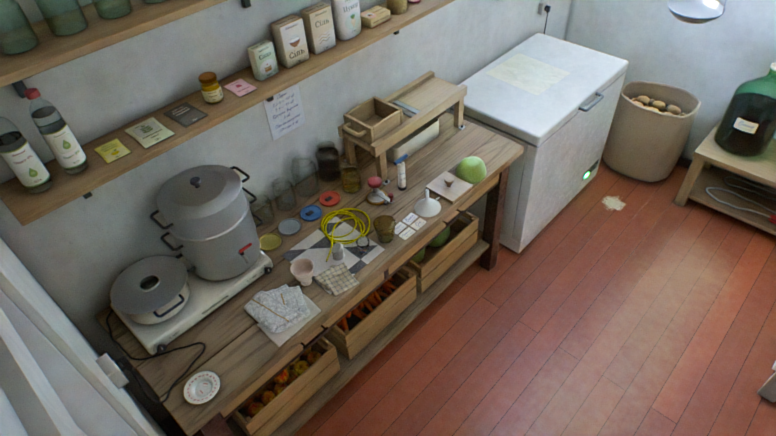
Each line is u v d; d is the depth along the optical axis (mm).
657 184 3478
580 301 2832
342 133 2240
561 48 3074
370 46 2274
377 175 2272
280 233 2092
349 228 2095
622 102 3269
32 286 1218
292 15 1790
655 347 2616
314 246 2033
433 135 2482
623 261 3019
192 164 1871
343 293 1865
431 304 2857
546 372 2543
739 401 2401
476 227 2764
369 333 2397
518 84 2807
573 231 3204
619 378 2505
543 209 3012
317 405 2237
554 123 2540
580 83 2789
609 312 2774
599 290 2879
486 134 2513
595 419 2368
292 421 2191
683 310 2765
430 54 2622
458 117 2513
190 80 1716
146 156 1504
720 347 2601
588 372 2534
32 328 664
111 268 1820
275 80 1776
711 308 2767
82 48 1215
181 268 1760
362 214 2151
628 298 2834
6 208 1477
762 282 2874
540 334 2696
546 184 2848
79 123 1518
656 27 3235
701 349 2598
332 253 1960
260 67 1747
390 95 2401
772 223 3050
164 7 1356
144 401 2242
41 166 1375
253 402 2147
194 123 1608
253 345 1727
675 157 3314
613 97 3024
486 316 2787
